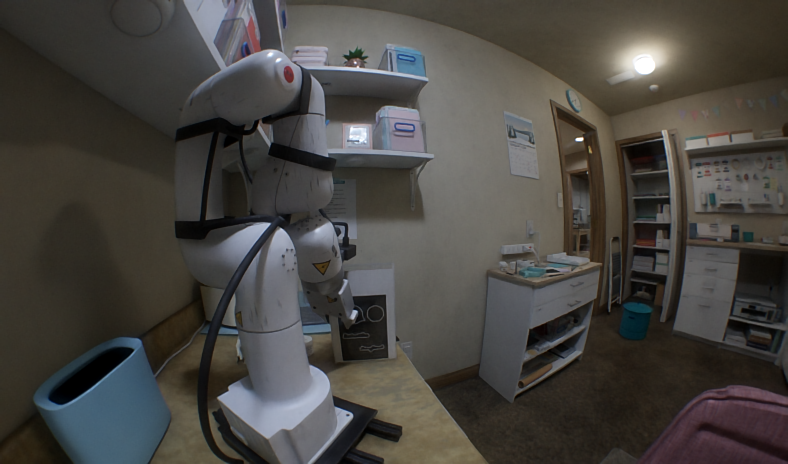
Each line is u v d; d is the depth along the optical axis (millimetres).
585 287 1131
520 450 683
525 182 1400
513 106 1355
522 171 1383
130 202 284
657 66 777
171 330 387
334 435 232
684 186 1144
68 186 112
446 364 1296
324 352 514
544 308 1000
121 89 160
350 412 282
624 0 440
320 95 274
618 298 1911
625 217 1962
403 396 360
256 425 164
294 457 172
